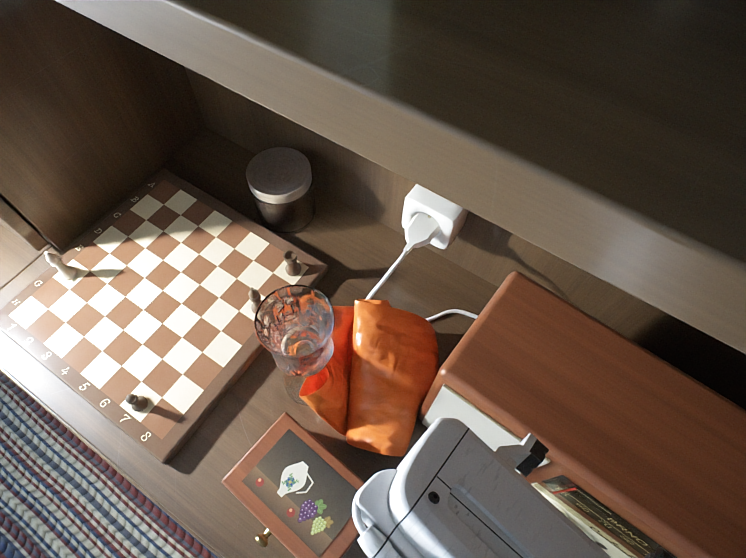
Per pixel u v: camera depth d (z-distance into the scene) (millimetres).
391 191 609
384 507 227
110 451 525
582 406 374
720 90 89
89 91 565
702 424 369
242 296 603
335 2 100
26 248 651
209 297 601
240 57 101
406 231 539
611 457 356
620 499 344
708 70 92
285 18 97
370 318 525
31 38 483
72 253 629
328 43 93
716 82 90
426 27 96
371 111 90
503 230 541
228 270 621
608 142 82
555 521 242
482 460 254
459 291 630
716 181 78
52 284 606
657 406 375
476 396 379
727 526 334
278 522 434
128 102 619
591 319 411
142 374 551
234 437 535
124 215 660
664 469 352
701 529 333
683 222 74
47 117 539
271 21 96
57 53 512
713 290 76
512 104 86
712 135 83
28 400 1294
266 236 647
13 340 570
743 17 100
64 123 559
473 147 83
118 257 627
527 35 96
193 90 701
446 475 238
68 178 601
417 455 241
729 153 81
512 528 229
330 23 96
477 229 567
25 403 1290
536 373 387
